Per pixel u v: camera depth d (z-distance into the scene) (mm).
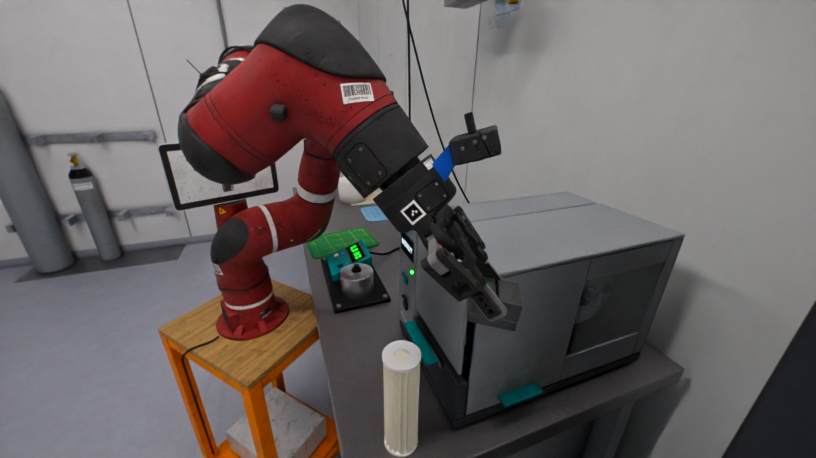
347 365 674
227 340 940
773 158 551
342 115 283
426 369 632
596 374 644
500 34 1155
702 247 664
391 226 1338
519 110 1113
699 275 675
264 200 3245
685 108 661
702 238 662
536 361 554
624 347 644
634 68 744
